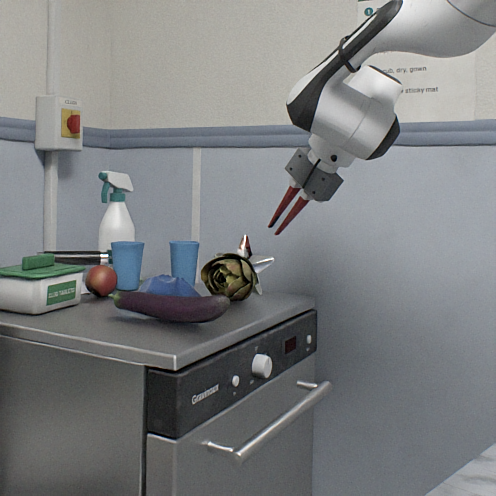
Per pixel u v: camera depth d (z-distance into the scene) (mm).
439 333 1357
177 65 1705
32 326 1036
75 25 1692
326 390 1224
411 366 1385
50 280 1133
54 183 1594
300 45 1527
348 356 1456
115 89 1811
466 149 1335
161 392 895
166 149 1719
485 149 1316
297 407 1111
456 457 1336
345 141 1058
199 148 1664
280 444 1196
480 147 1321
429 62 1370
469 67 1329
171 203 1709
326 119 1045
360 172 1448
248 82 1597
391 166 1413
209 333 1013
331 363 1477
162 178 1725
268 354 1133
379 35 946
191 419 908
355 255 1452
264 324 1132
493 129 1303
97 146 1770
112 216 1465
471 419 1322
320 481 1486
